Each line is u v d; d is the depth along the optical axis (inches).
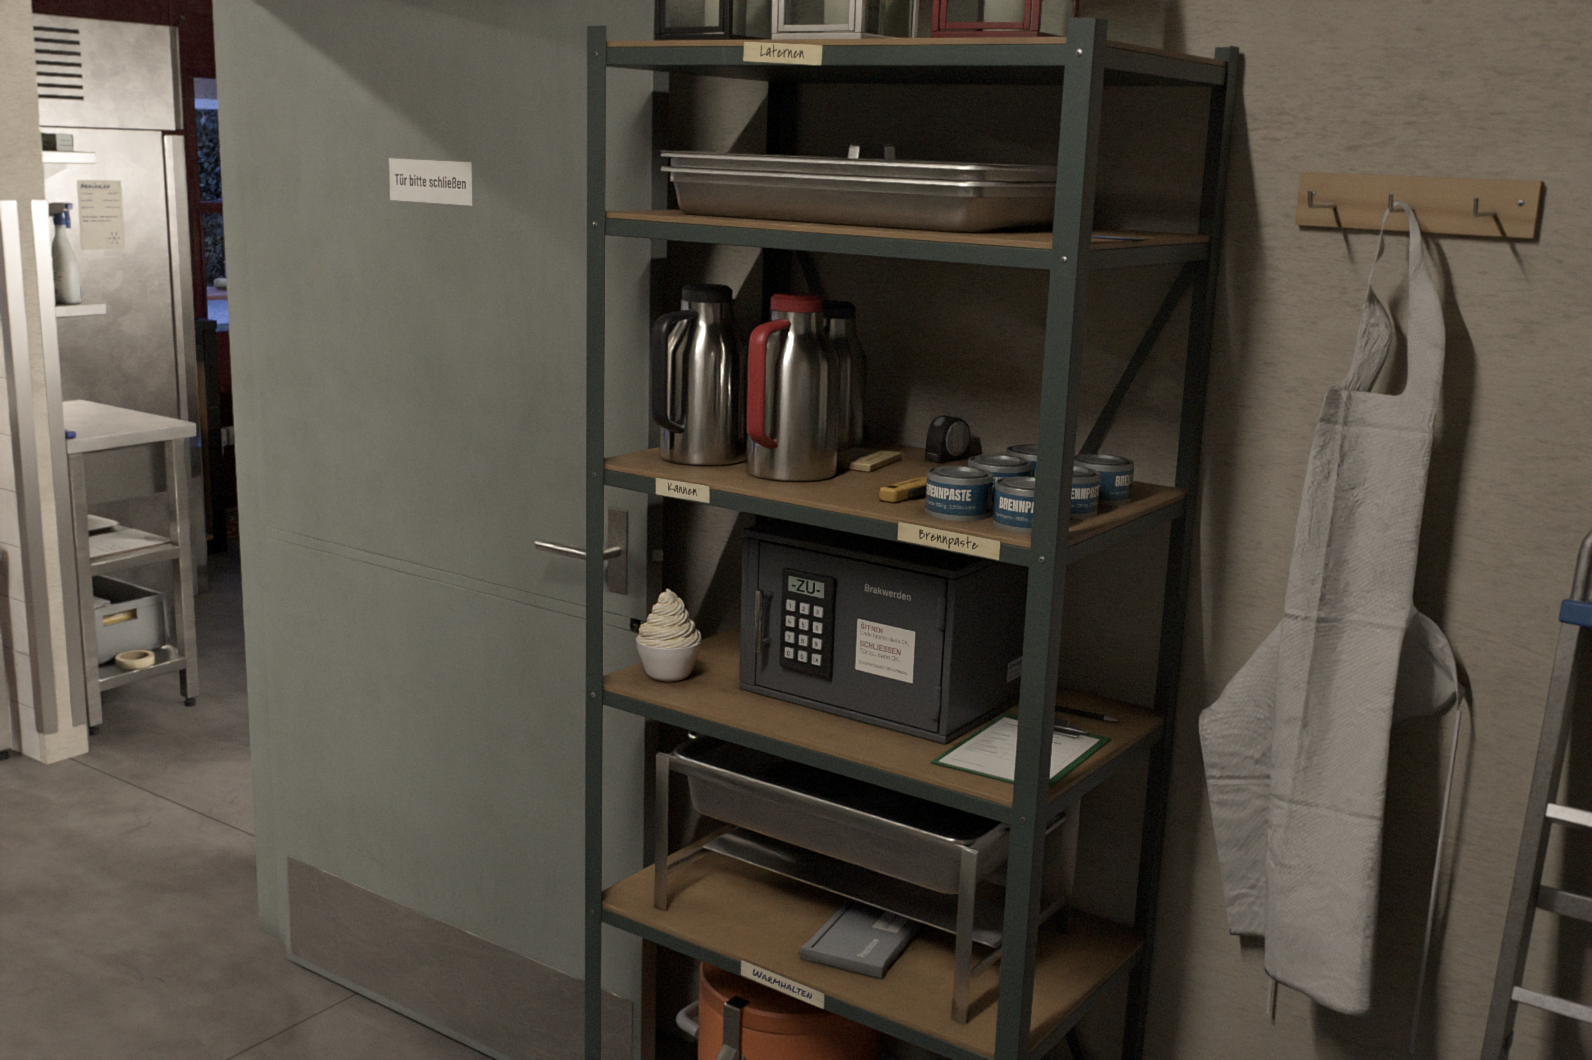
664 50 83.52
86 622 175.02
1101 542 80.16
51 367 162.78
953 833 94.29
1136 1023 98.26
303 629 121.98
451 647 112.61
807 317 86.91
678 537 113.44
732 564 111.04
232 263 122.40
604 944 109.01
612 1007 109.59
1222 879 91.68
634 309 97.49
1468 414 81.52
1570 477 79.30
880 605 87.51
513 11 98.82
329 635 120.28
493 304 104.28
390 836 120.37
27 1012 122.45
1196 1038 96.82
